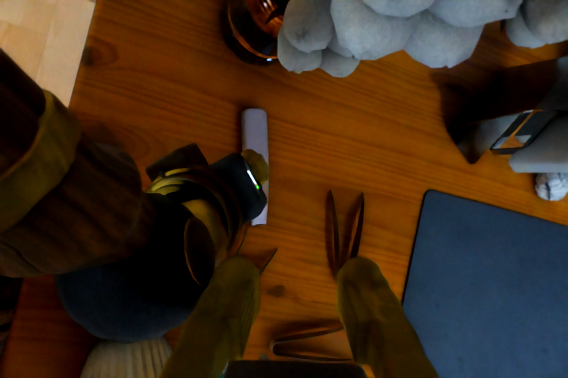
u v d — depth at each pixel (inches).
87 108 18.27
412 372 5.43
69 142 5.34
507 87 23.62
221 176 11.03
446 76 24.64
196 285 7.54
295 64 11.71
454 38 6.40
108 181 5.95
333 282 22.56
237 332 6.60
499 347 26.45
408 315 24.10
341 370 3.61
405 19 6.22
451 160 24.95
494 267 26.13
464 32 6.34
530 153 20.81
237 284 7.33
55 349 18.12
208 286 7.52
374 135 23.15
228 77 20.31
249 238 20.90
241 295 7.05
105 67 18.47
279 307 21.55
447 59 6.69
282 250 21.52
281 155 21.35
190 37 19.66
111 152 6.50
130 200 6.09
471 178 25.48
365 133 22.96
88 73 18.25
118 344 17.02
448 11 5.86
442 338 24.95
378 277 7.35
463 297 25.39
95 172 5.85
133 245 6.53
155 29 19.12
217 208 9.58
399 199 23.82
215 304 6.95
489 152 25.88
